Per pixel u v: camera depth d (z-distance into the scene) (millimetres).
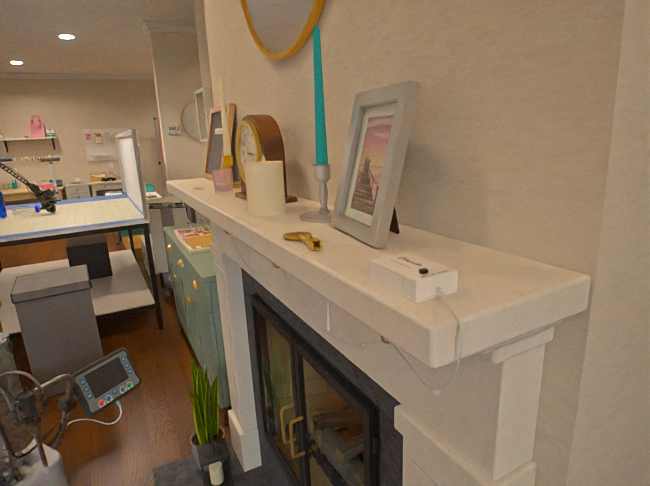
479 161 530
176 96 4518
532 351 472
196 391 1783
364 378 862
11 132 6819
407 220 678
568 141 424
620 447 541
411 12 595
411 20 597
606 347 463
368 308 408
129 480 1750
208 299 1883
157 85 4407
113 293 3318
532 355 474
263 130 915
